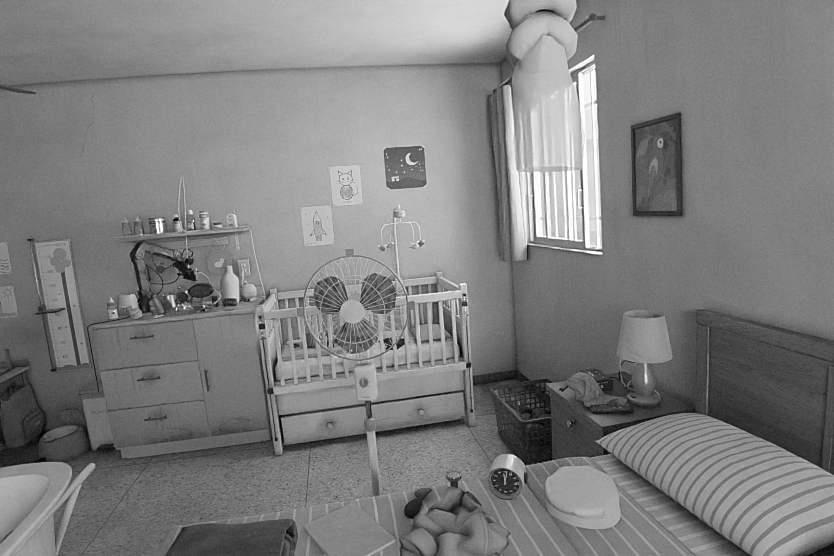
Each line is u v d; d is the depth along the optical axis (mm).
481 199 3512
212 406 2841
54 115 2943
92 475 2645
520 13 690
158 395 2777
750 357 1478
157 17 2191
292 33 2562
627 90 2024
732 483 1138
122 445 2771
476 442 2754
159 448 2861
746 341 1489
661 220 1902
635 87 1969
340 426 2842
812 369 1266
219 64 2943
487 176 3500
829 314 1242
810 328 1302
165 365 2765
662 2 1745
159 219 3017
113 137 3024
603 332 2421
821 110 1204
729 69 1486
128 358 2723
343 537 1265
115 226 3089
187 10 2155
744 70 1430
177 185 3130
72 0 1923
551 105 680
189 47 2611
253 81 3140
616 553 1127
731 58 1472
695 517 1232
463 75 3383
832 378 1204
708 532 1168
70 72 2777
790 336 1322
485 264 3575
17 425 2767
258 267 3286
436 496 1440
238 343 2826
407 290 3492
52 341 3089
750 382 1485
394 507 1400
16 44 2278
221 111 3126
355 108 3278
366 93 3279
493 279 3600
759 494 1085
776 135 1349
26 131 2923
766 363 1419
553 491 1275
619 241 2207
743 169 1481
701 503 1158
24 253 3004
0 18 1984
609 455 1593
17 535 937
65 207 3019
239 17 2293
